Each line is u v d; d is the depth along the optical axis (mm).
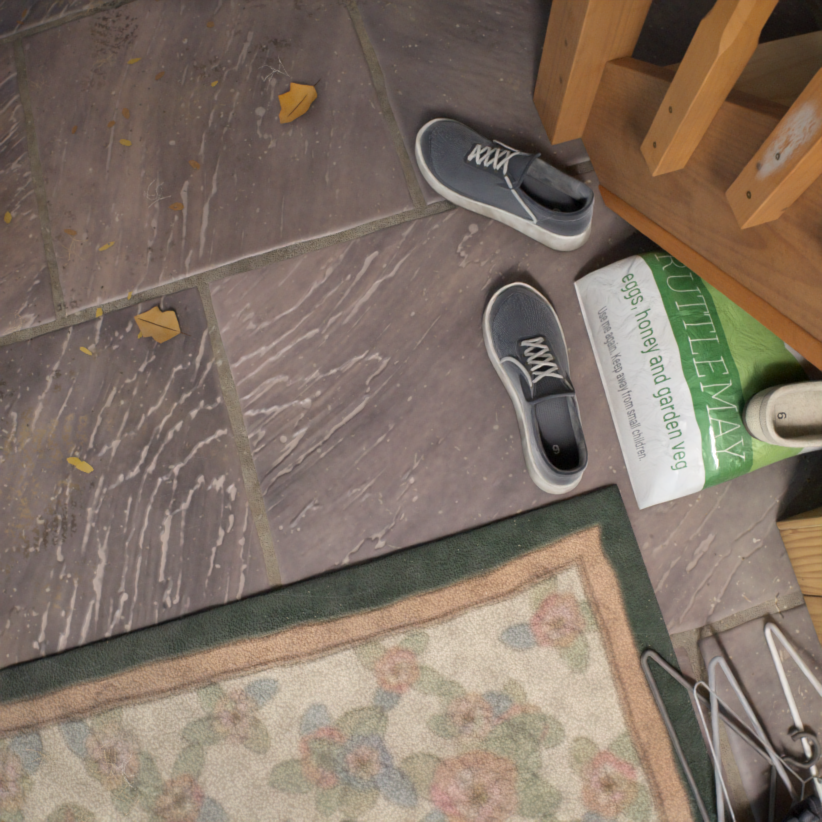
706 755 881
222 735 901
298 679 914
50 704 914
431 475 977
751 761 886
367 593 934
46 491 986
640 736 887
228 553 963
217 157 1084
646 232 935
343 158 1079
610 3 792
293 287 1039
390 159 1077
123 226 1065
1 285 1052
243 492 979
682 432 875
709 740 814
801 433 823
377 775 887
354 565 955
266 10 1140
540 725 894
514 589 929
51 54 1137
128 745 901
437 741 893
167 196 1073
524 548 940
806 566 893
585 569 932
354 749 894
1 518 980
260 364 1016
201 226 1062
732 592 933
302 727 901
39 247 1063
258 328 1027
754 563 940
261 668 918
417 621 925
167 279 1046
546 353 926
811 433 824
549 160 1067
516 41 1115
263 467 986
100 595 954
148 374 1018
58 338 1032
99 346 1028
